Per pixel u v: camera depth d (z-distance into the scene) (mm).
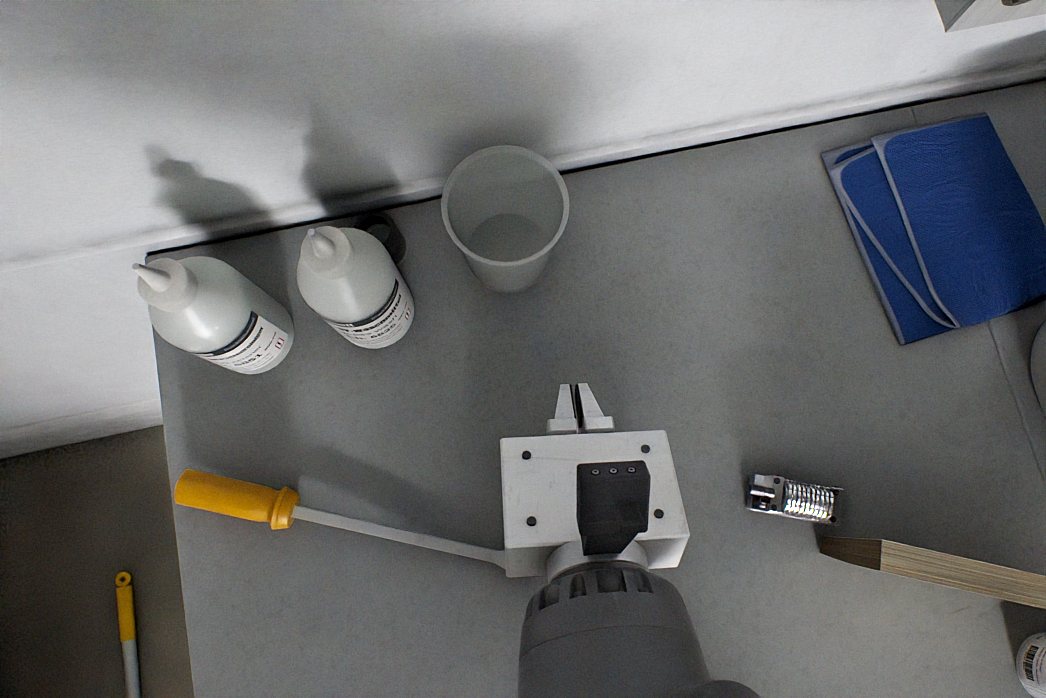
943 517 620
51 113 440
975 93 706
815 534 615
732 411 636
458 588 601
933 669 595
